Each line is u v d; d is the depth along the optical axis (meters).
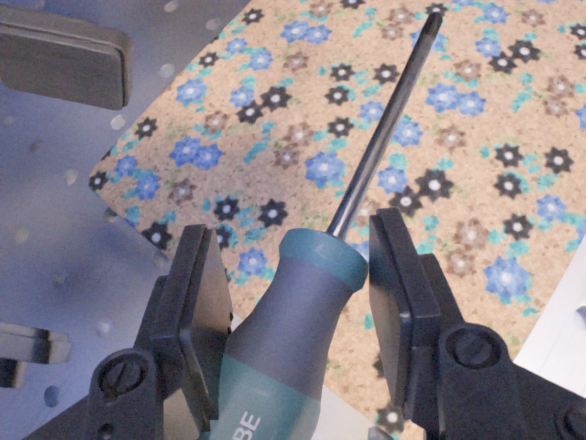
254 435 0.096
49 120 0.323
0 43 0.102
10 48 0.104
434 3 0.286
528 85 0.248
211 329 0.099
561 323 0.199
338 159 0.254
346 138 0.259
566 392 0.068
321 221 0.242
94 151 0.300
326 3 0.305
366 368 0.208
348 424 0.203
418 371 0.076
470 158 0.238
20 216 0.293
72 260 0.269
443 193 0.234
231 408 0.097
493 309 0.206
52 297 0.262
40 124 0.324
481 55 0.262
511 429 0.059
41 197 0.295
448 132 0.247
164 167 0.278
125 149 0.290
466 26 0.273
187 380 0.083
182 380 0.080
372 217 0.107
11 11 0.099
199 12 0.334
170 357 0.082
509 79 0.252
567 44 0.253
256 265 0.240
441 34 0.275
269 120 0.275
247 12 0.318
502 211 0.223
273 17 0.310
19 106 0.339
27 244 0.282
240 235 0.249
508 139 0.238
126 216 0.269
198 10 0.335
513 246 0.215
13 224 0.292
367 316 0.218
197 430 0.086
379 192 0.241
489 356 0.072
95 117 0.313
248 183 0.260
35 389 0.241
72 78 0.117
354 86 0.272
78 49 0.104
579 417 0.063
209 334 0.096
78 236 0.275
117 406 0.069
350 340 0.215
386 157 0.249
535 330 0.201
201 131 0.282
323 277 0.113
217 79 0.297
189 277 0.092
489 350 0.072
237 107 0.284
